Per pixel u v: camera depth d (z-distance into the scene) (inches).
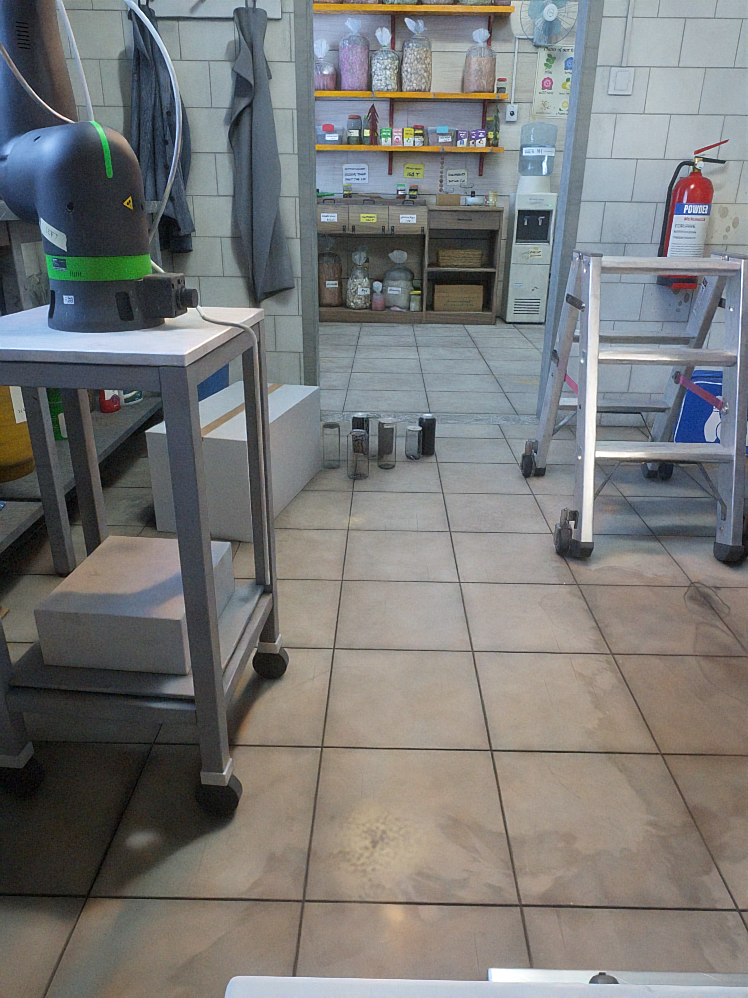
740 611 66.71
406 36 205.64
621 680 56.79
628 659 59.42
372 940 36.55
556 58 207.20
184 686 41.60
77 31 100.00
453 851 41.63
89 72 101.94
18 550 76.11
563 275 111.89
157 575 45.67
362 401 134.39
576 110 102.96
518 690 55.44
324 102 212.50
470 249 223.66
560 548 75.65
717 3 97.72
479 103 212.08
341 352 177.27
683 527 83.89
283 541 78.98
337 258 221.02
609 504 89.98
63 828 42.74
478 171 219.29
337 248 228.65
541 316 221.03
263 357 46.48
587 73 101.07
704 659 59.56
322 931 36.96
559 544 75.81
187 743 49.58
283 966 35.24
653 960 35.78
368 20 204.23
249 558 75.15
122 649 42.19
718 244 109.96
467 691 55.25
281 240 108.05
